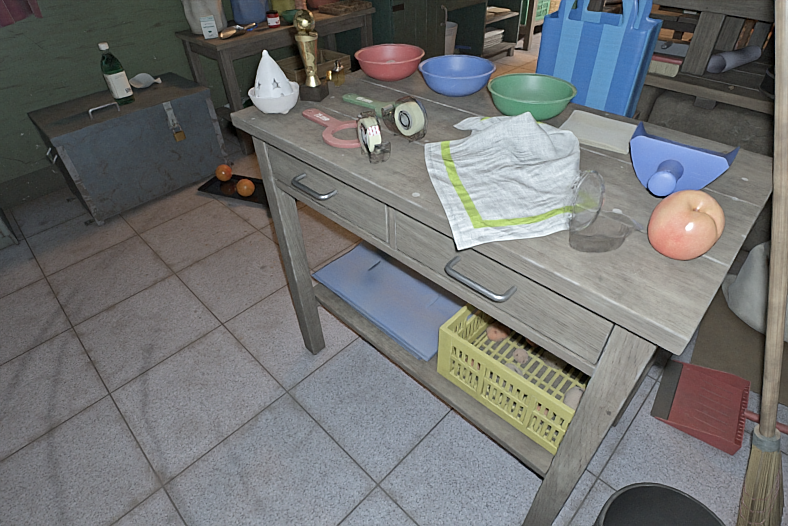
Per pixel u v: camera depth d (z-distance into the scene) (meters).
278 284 1.693
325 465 1.147
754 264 1.431
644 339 0.497
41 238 1.987
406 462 1.147
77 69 2.157
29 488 1.111
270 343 1.470
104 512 1.064
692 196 0.488
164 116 2.040
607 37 1.222
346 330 1.504
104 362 1.427
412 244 0.739
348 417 1.252
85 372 1.397
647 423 1.202
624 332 0.512
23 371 1.405
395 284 1.286
